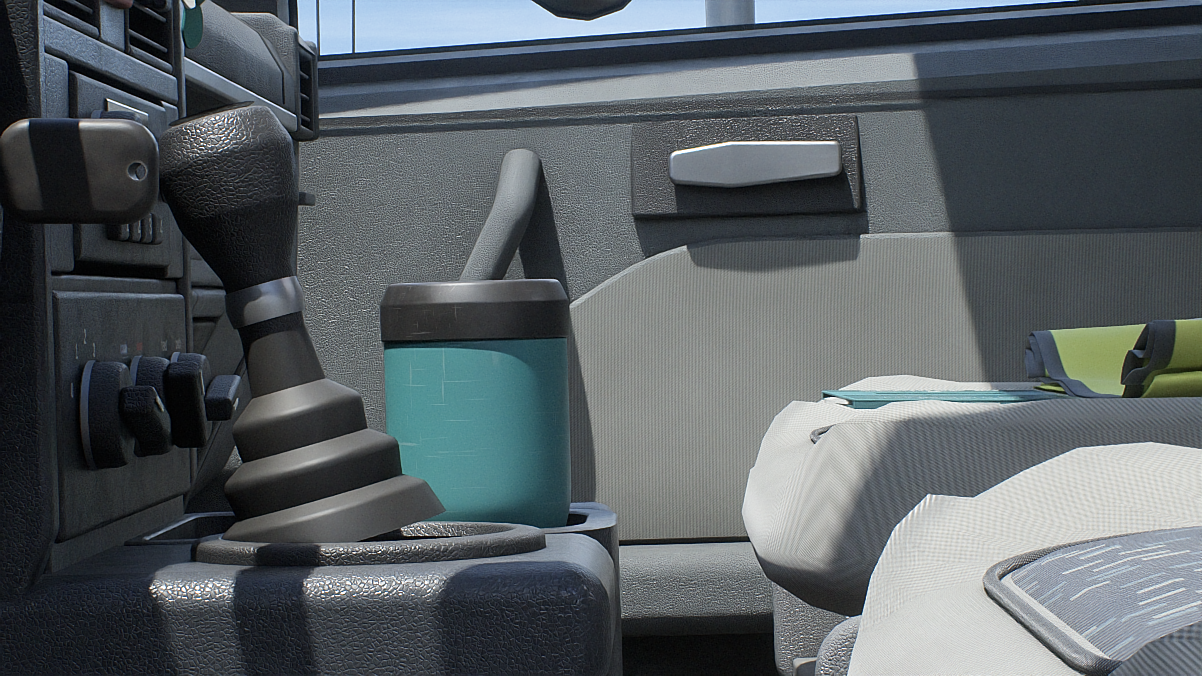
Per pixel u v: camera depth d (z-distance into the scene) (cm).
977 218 193.0
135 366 107.2
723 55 196.8
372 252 193.6
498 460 109.9
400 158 192.9
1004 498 84.7
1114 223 193.0
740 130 192.4
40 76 93.7
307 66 184.8
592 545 102.9
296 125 174.1
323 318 194.0
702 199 192.5
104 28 106.6
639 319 193.2
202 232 98.5
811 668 170.6
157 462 113.4
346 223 193.4
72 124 84.2
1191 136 192.4
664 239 193.3
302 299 99.8
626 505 193.7
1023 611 66.8
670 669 194.4
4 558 93.5
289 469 97.1
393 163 193.0
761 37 196.7
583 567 94.0
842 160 192.4
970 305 192.9
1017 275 192.7
